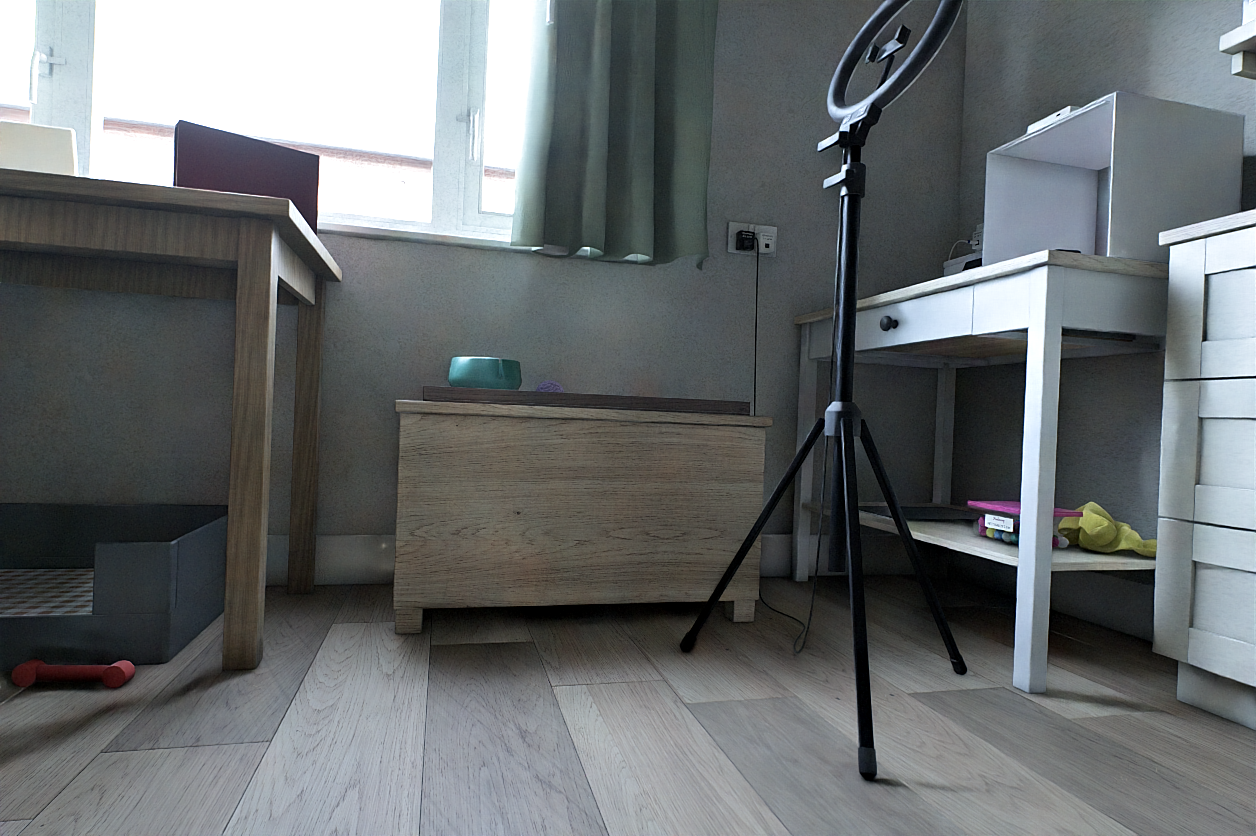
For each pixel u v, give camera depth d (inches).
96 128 67.81
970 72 84.17
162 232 44.10
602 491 57.04
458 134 75.36
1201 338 43.99
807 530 77.45
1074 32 70.17
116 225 43.47
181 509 61.98
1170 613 45.17
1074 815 31.88
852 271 44.84
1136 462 62.15
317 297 63.71
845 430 43.50
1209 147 50.22
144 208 43.85
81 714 37.86
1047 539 46.77
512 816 29.95
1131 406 62.80
